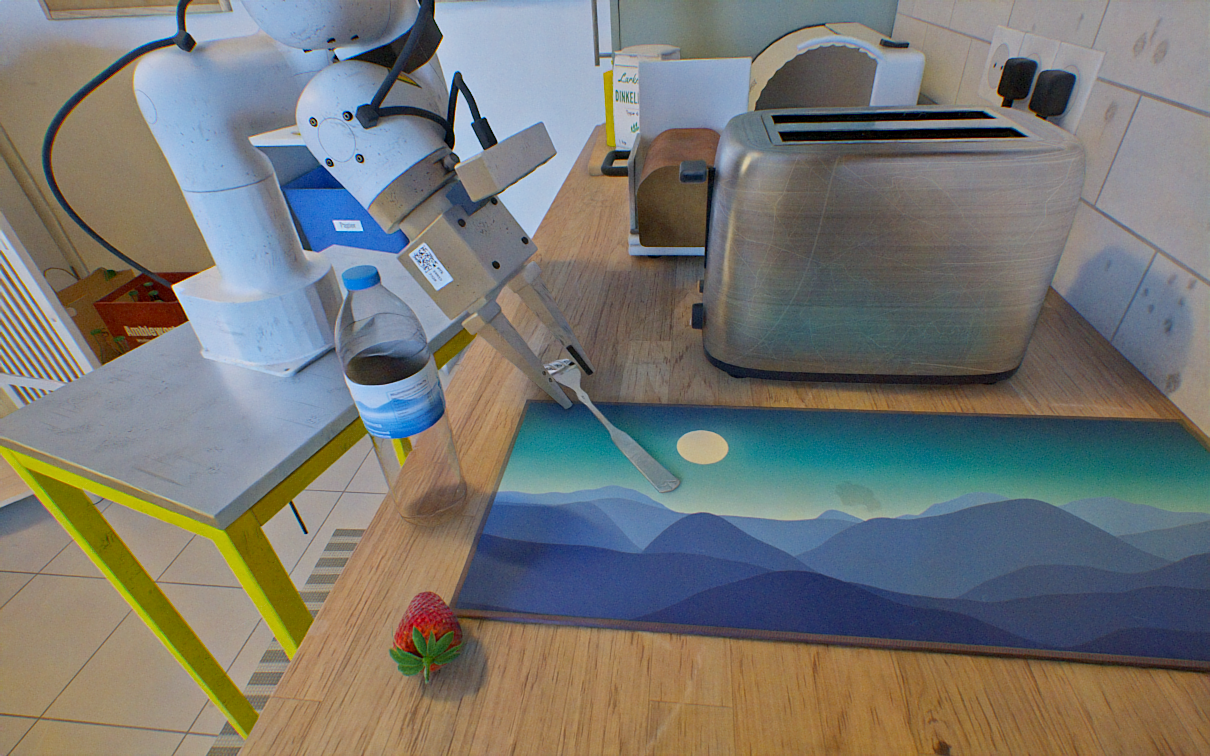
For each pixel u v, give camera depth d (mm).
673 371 545
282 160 1899
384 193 422
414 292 750
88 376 624
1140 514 385
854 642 324
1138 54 527
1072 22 621
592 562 373
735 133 470
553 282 703
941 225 426
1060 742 283
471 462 458
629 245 730
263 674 1290
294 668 329
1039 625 327
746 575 361
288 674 327
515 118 1946
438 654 308
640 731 295
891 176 413
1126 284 534
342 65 405
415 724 302
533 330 615
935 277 447
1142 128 520
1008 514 390
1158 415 468
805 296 467
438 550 391
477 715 305
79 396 595
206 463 505
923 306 461
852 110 514
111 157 2171
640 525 396
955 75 894
